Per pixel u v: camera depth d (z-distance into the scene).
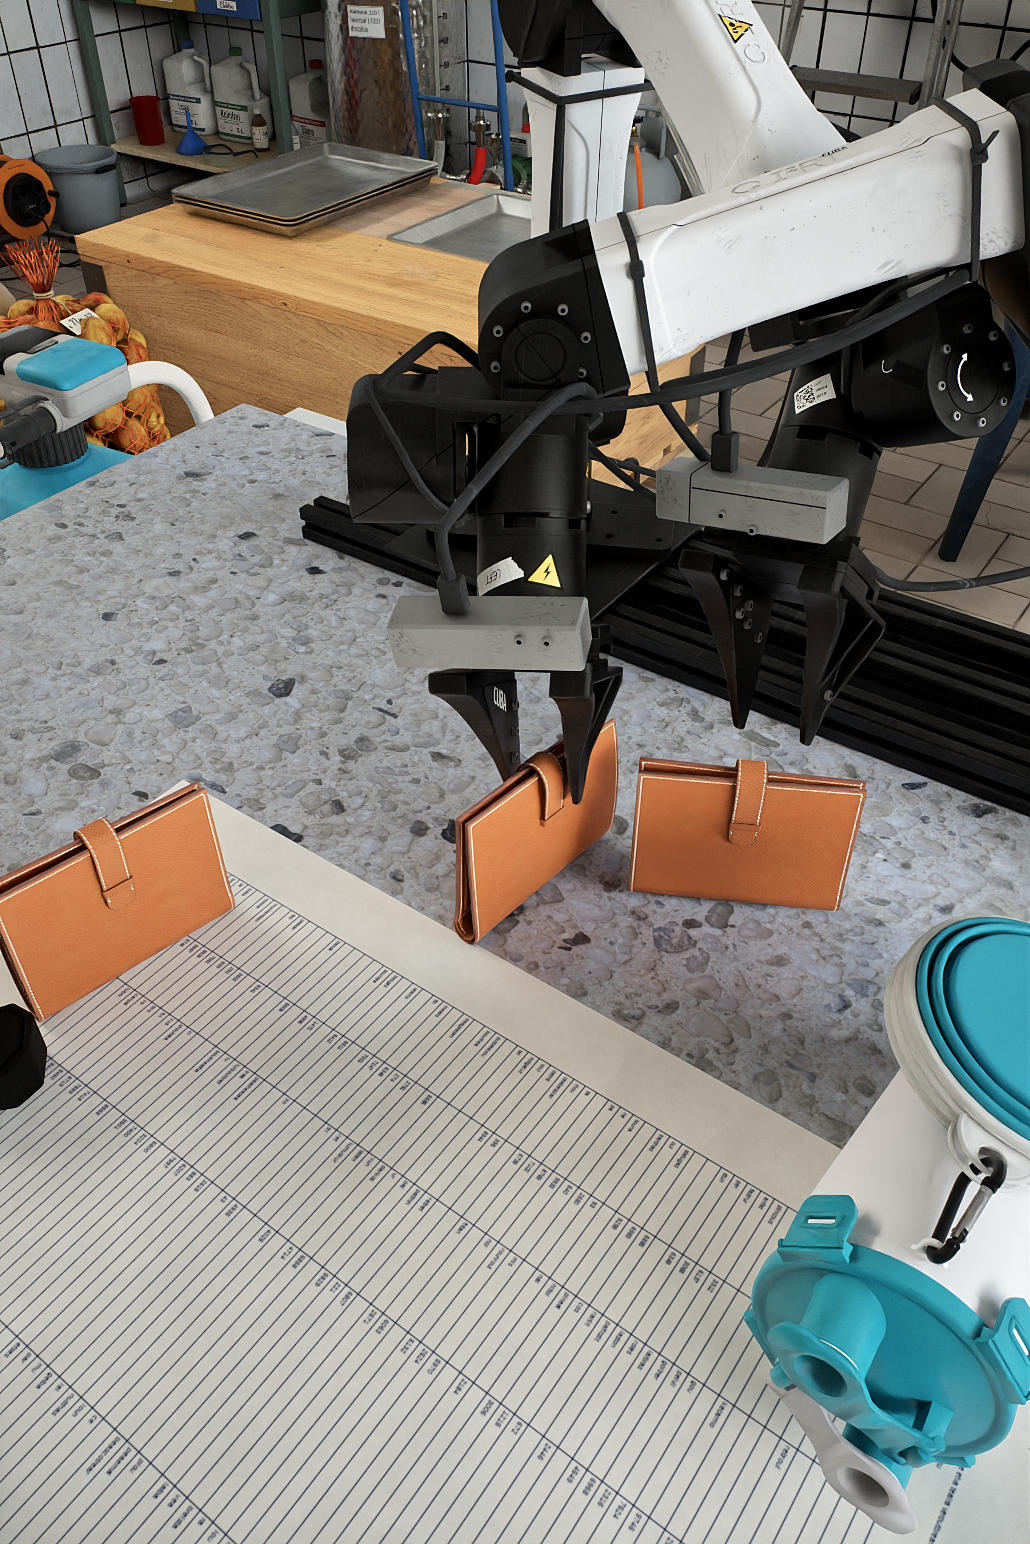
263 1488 0.482
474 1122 0.610
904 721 0.817
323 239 2.537
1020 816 0.782
